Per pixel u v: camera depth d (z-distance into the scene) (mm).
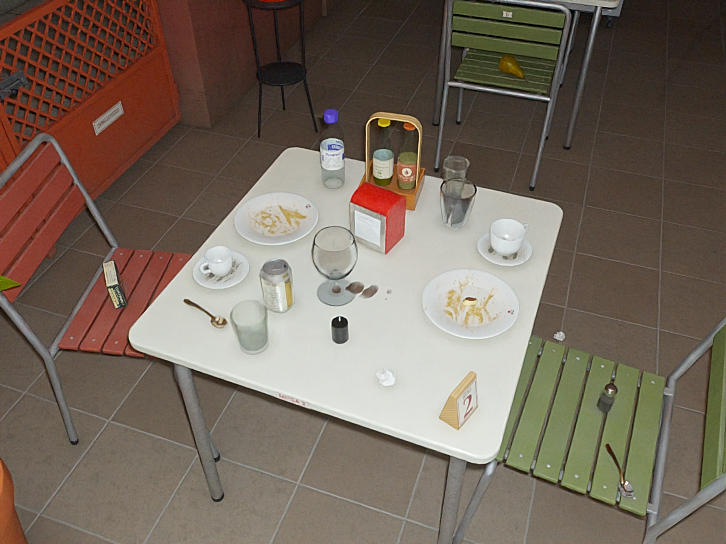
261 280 1369
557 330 2368
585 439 1527
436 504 1886
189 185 3022
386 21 4360
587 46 2884
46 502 1894
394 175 1773
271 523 1846
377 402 1250
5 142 2305
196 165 3140
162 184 3028
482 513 1866
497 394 1262
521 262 1510
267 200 1684
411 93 3646
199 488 1924
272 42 3815
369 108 3528
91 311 1829
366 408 1240
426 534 1822
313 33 4226
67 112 2596
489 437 1193
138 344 1359
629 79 3757
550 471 1467
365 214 1508
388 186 1748
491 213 1670
